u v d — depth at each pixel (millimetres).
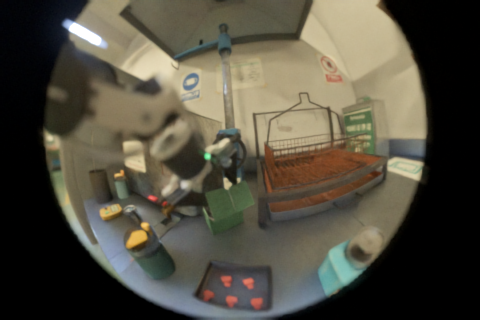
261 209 206
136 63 1090
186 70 809
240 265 80
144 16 317
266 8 527
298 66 625
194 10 531
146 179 261
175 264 72
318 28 589
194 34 729
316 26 593
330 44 563
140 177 270
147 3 251
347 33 347
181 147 93
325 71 574
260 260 94
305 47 617
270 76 663
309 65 607
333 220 125
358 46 309
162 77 70
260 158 623
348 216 108
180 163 95
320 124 573
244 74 697
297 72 625
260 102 665
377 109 223
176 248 111
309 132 588
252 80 683
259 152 645
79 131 137
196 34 728
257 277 58
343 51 482
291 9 426
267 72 669
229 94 393
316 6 477
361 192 140
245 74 695
